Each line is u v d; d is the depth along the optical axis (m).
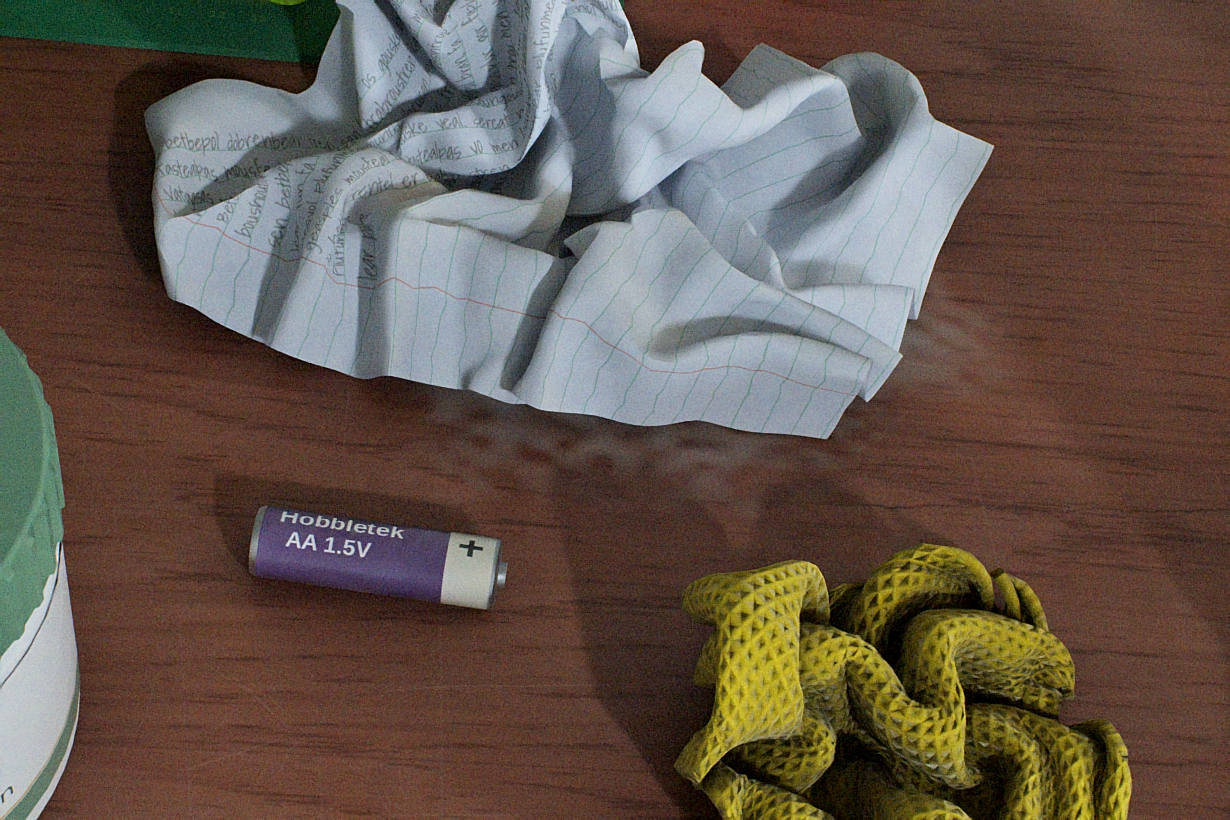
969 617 0.427
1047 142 0.559
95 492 0.460
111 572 0.448
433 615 0.450
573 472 0.477
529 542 0.464
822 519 0.476
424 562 0.441
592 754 0.433
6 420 0.371
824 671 0.419
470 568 0.441
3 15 0.544
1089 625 0.466
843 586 0.441
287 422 0.477
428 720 0.434
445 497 0.469
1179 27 0.592
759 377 0.475
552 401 0.469
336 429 0.477
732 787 0.407
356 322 0.488
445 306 0.482
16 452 0.367
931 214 0.519
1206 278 0.534
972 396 0.502
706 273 0.478
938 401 0.500
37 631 0.378
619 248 0.470
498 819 0.422
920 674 0.423
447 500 0.468
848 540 0.473
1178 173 0.556
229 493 0.464
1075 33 0.586
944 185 0.516
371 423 0.479
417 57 0.533
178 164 0.497
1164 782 0.444
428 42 0.510
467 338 0.482
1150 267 0.534
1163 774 0.445
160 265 0.485
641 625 0.454
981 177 0.548
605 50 0.506
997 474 0.489
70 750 0.419
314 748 0.428
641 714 0.440
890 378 0.503
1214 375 0.514
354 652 0.442
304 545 0.441
